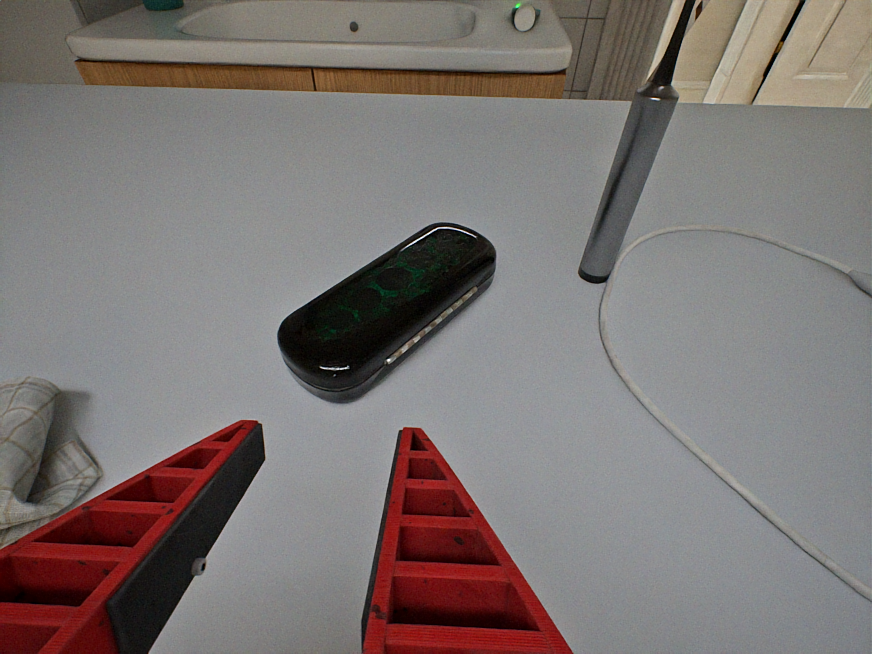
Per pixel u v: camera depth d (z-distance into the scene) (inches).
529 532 7.83
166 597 2.70
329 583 7.26
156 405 9.68
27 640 2.14
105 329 11.27
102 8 31.99
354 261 13.25
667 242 13.94
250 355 10.68
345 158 17.98
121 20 29.05
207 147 18.68
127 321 11.48
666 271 12.93
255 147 18.68
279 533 7.81
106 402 9.73
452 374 10.28
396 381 10.14
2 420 8.21
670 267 13.06
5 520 7.28
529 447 8.98
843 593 7.17
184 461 3.51
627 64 39.86
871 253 13.55
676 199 15.76
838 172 17.19
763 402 9.75
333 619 6.92
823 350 10.81
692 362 10.54
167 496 3.30
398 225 14.59
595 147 18.72
